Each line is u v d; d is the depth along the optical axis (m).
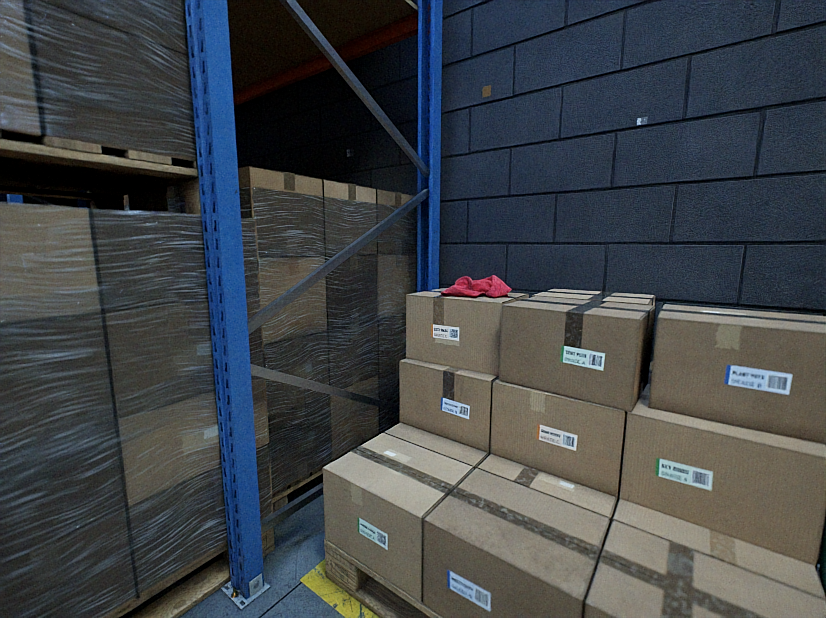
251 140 3.055
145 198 1.387
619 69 1.538
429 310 1.465
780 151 1.292
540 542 0.933
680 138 1.446
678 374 1.033
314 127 2.611
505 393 1.268
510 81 1.794
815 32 1.213
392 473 1.213
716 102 1.373
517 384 1.255
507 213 1.881
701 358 0.999
